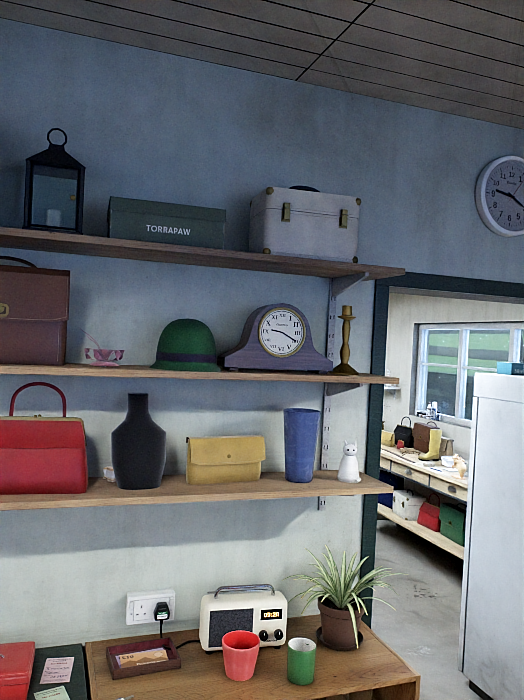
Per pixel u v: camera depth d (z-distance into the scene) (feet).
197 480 5.738
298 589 6.687
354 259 5.862
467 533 10.725
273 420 6.512
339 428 6.790
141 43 5.802
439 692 10.433
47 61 5.606
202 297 6.193
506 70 5.977
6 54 5.485
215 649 5.728
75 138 5.715
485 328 17.086
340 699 6.046
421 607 13.836
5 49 5.481
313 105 6.540
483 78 6.175
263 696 5.113
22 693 4.834
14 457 5.092
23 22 5.520
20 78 5.532
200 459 5.710
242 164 6.289
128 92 5.867
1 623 5.644
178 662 5.466
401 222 6.970
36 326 5.096
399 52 5.720
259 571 6.519
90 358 5.391
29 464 5.105
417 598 14.325
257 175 6.350
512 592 9.649
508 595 9.729
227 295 6.284
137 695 5.038
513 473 9.733
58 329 5.167
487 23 5.141
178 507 6.186
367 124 6.774
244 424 6.400
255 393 6.430
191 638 6.040
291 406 6.578
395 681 5.476
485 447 10.377
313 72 6.230
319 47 5.709
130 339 5.958
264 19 5.257
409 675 5.556
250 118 6.301
